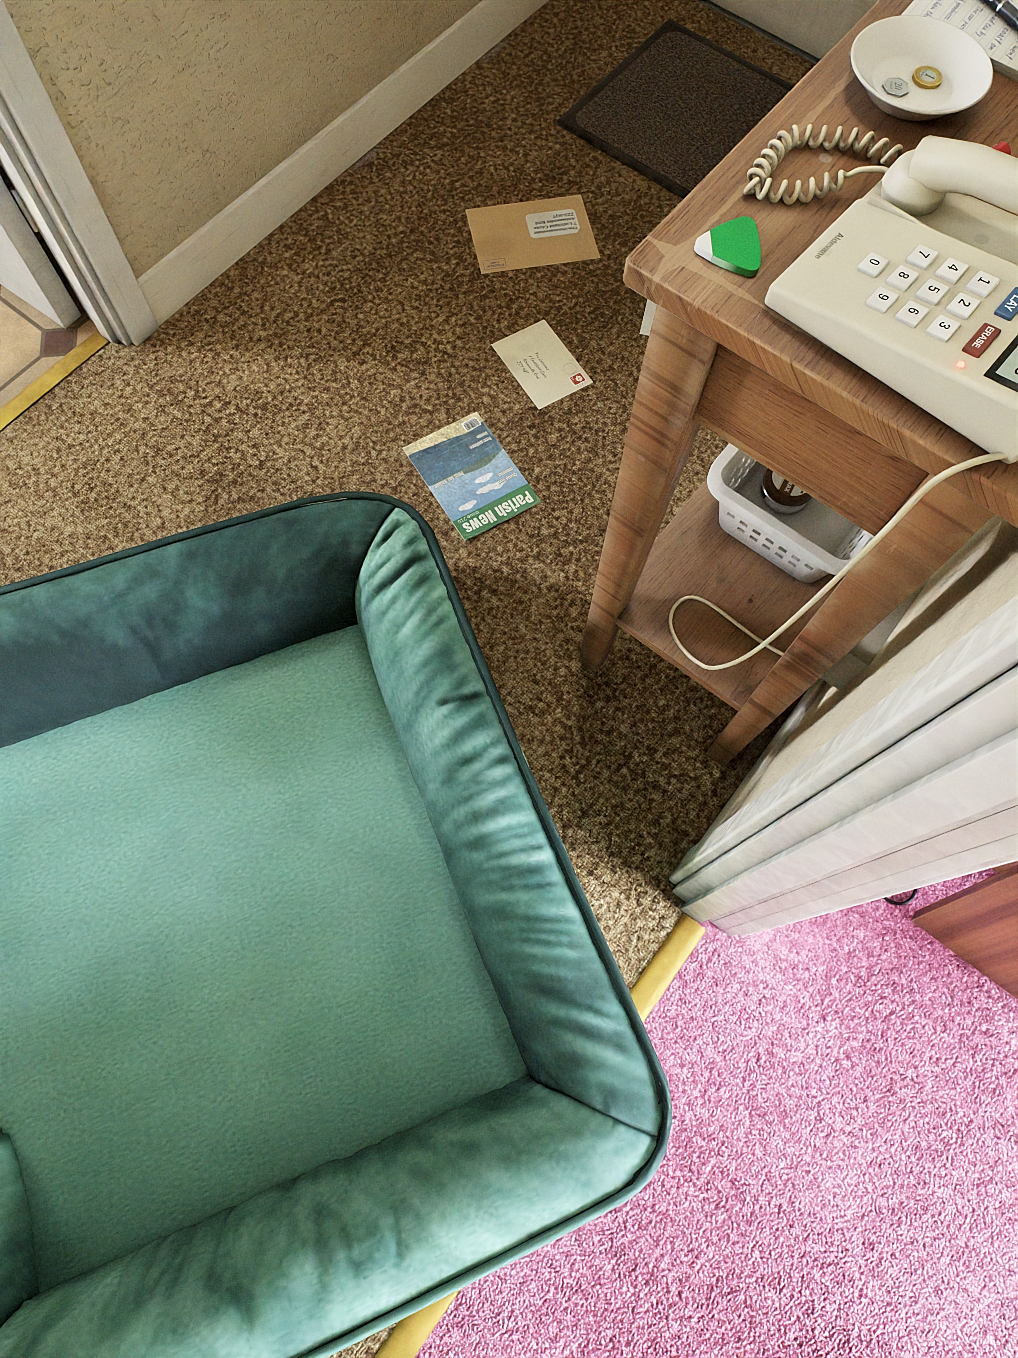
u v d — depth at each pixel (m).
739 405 0.733
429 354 1.588
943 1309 1.102
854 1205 1.139
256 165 1.563
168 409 1.532
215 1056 1.100
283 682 1.276
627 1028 0.978
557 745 1.340
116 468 1.488
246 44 1.399
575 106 1.804
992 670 0.470
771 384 0.692
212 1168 1.056
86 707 1.191
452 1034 1.116
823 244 0.616
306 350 1.584
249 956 1.141
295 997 1.126
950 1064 1.200
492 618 1.411
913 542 0.699
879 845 0.672
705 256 0.637
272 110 1.519
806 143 0.683
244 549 1.163
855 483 0.715
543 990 0.993
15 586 1.147
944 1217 1.137
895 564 0.733
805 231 0.651
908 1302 1.103
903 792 0.596
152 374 1.557
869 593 0.785
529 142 1.778
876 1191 1.145
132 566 1.153
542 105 1.816
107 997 1.120
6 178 1.682
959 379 0.556
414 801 1.220
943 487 0.638
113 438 1.509
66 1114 1.072
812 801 0.730
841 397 0.603
